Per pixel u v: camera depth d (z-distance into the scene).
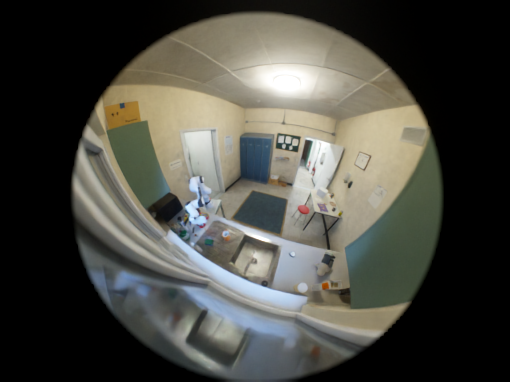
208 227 1.066
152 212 0.664
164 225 0.964
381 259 0.139
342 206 1.612
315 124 2.230
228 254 0.832
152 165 0.489
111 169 0.152
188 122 1.214
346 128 1.548
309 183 4.213
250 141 2.957
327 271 0.617
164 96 0.590
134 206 0.319
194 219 0.817
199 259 0.562
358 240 0.296
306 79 0.655
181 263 0.267
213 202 1.686
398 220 0.119
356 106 0.747
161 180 0.605
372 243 0.209
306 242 1.852
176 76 0.417
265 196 3.147
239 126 2.775
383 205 0.618
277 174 3.708
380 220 0.201
